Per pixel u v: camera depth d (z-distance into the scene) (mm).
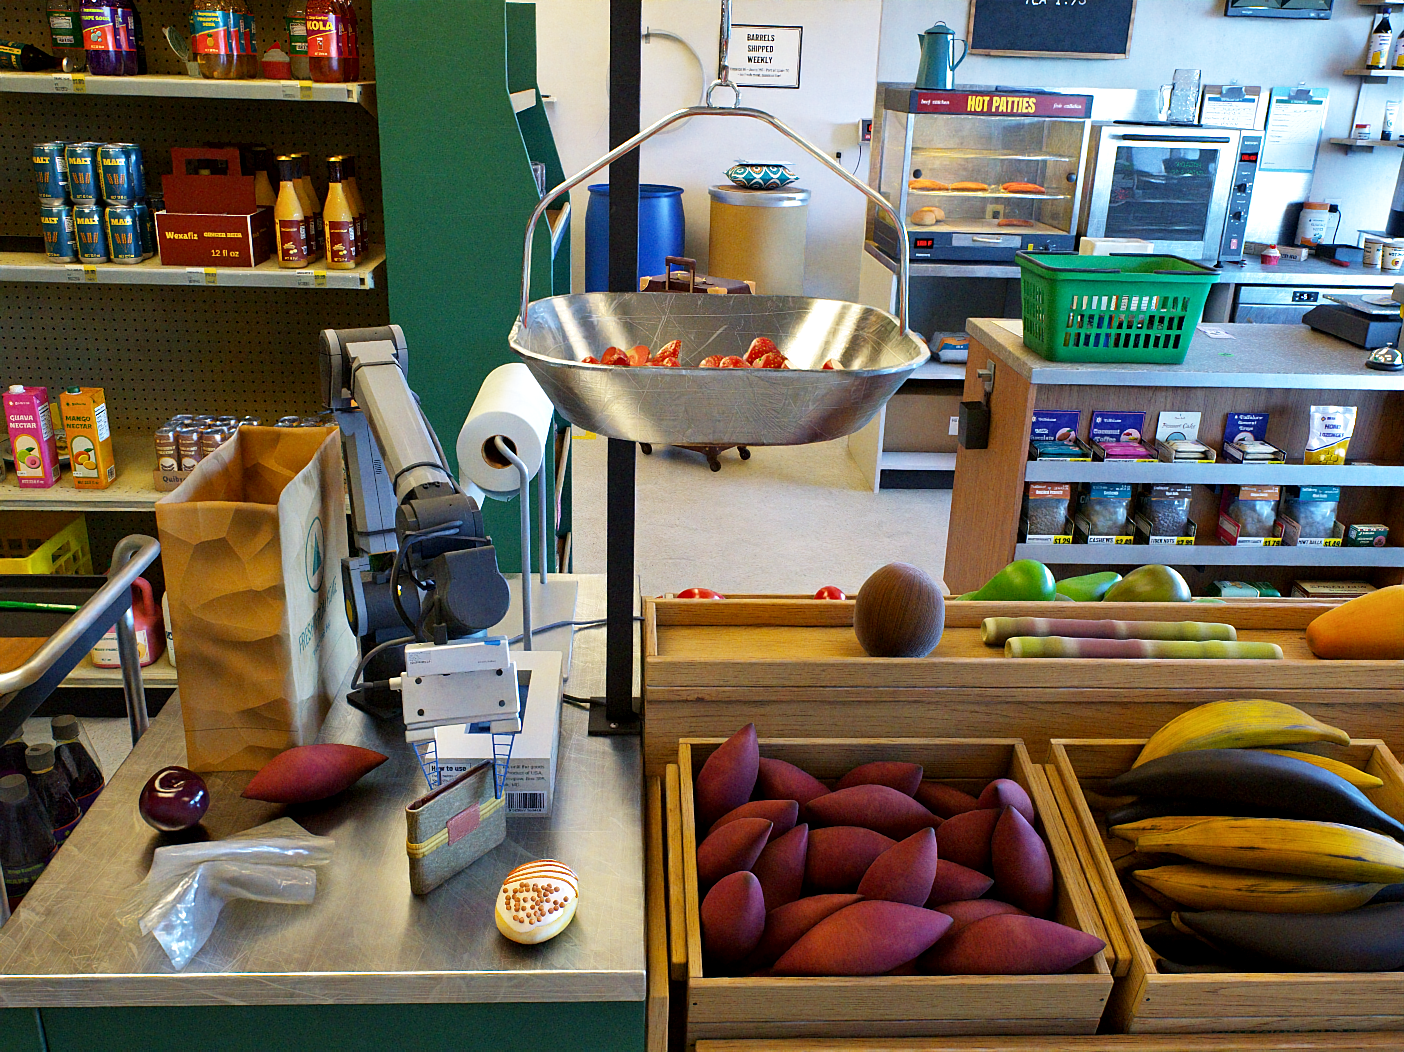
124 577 1521
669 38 7103
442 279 2673
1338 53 4887
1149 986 1072
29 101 2930
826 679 1327
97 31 2453
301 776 1212
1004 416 3153
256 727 1281
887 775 1265
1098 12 4780
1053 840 1200
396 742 1355
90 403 2728
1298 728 1301
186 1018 1028
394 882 1125
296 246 2623
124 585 1514
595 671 1528
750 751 1250
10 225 2990
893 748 1310
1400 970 1105
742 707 1341
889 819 1212
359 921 1073
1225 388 3121
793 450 5316
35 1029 1019
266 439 1445
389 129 2560
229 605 1234
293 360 3139
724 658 1318
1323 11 4769
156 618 2987
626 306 1138
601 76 7158
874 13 7109
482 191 2613
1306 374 2969
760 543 4263
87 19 2445
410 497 1208
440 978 1016
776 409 895
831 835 1193
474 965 1025
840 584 3944
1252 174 4429
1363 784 1275
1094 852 1193
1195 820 1202
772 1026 1082
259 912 1081
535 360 885
